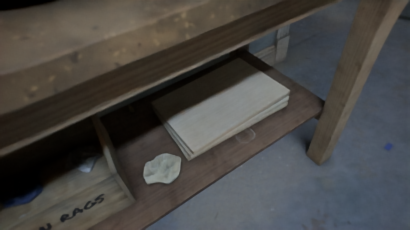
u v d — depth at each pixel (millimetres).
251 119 848
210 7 263
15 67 197
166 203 702
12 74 196
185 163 786
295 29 1847
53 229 597
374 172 1029
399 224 893
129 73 322
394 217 908
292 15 438
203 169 767
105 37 220
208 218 952
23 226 543
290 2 416
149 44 247
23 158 765
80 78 228
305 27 1857
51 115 295
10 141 286
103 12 255
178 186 735
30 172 785
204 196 1013
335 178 1024
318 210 942
